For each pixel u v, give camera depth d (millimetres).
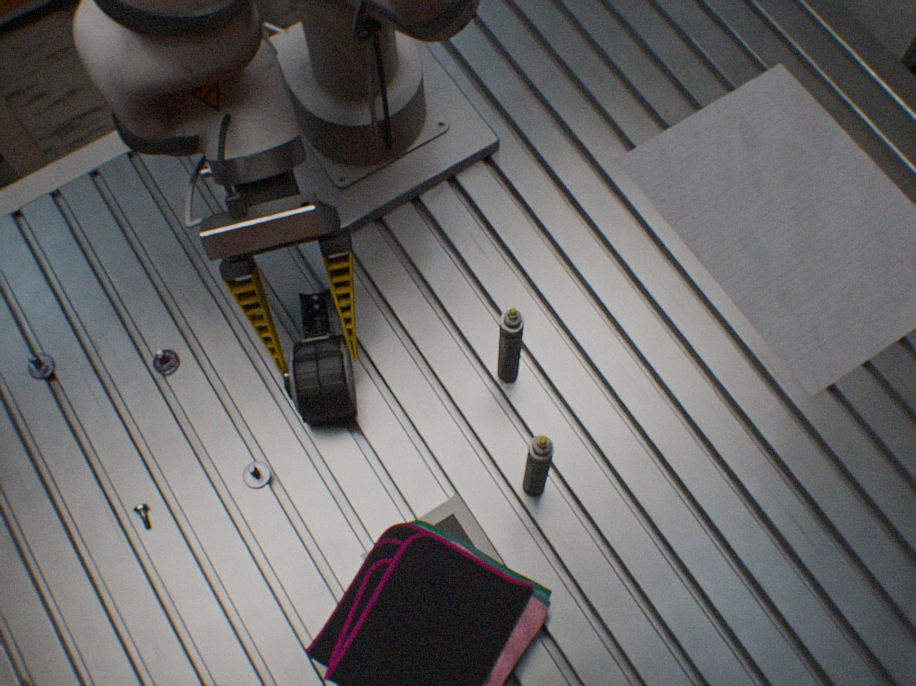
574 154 1018
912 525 869
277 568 870
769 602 852
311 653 821
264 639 848
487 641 810
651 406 916
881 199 988
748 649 835
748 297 953
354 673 804
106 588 869
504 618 817
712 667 830
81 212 1009
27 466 911
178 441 916
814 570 857
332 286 855
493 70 1059
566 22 1080
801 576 867
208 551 878
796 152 1011
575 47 1067
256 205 772
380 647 816
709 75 1049
